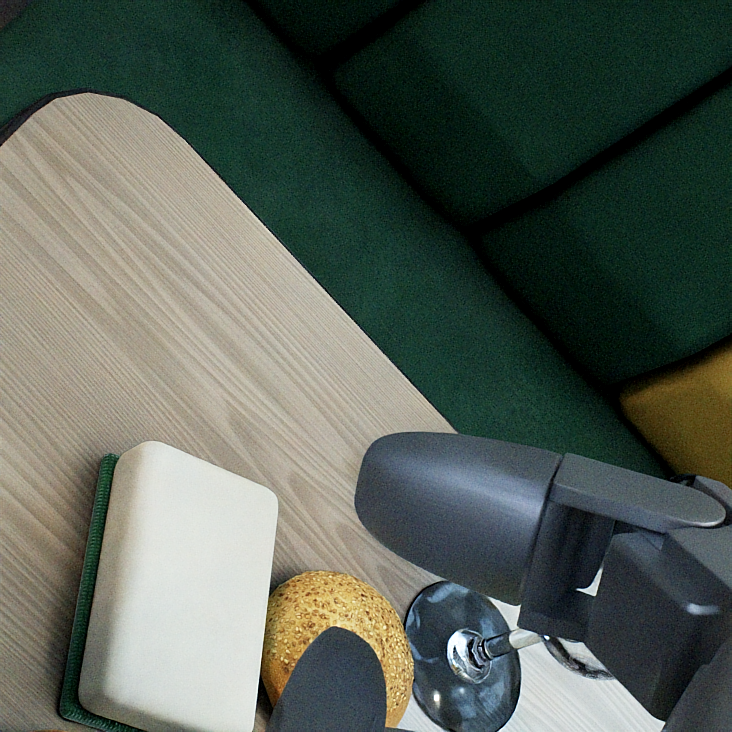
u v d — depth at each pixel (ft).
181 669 2.250
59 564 2.324
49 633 2.280
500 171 4.317
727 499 0.977
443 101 4.252
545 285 4.511
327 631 0.974
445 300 4.460
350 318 2.818
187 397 2.554
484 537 0.966
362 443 2.742
